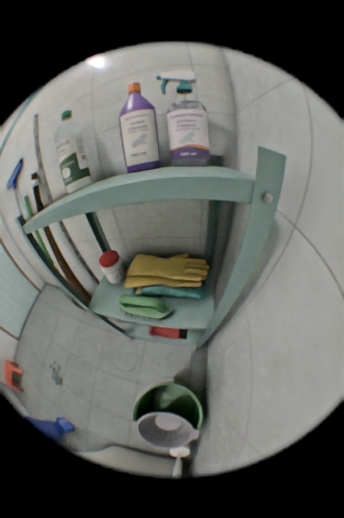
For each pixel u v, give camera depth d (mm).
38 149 122
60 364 468
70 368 473
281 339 101
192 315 357
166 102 141
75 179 211
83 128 168
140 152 188
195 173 90
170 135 166
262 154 56
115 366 560
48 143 158
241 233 280
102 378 480
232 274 150
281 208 120
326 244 54
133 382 491
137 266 418
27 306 731
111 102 121
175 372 546
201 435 162
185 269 394
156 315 329
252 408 76
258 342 153
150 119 140
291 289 104
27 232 139
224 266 449
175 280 380
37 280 945
